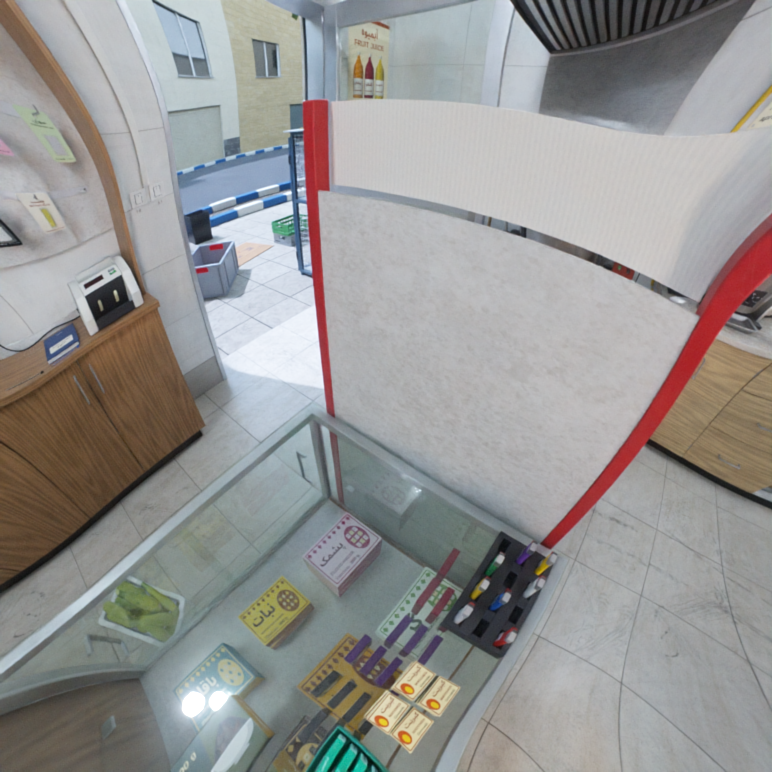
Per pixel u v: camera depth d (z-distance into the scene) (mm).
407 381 575
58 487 1108
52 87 819
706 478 1611
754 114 1133
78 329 1126
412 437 652
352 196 435
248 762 399
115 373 1217
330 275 550
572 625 1141
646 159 226
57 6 827
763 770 864
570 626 1139
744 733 900
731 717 916
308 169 445
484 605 462
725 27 1092
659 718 895
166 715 575
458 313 440
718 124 1177
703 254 235
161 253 1453
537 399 432
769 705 949
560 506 503
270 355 2363
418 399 582
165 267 1509
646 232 263
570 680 976
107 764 457
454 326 455
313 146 415
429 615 591
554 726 877
